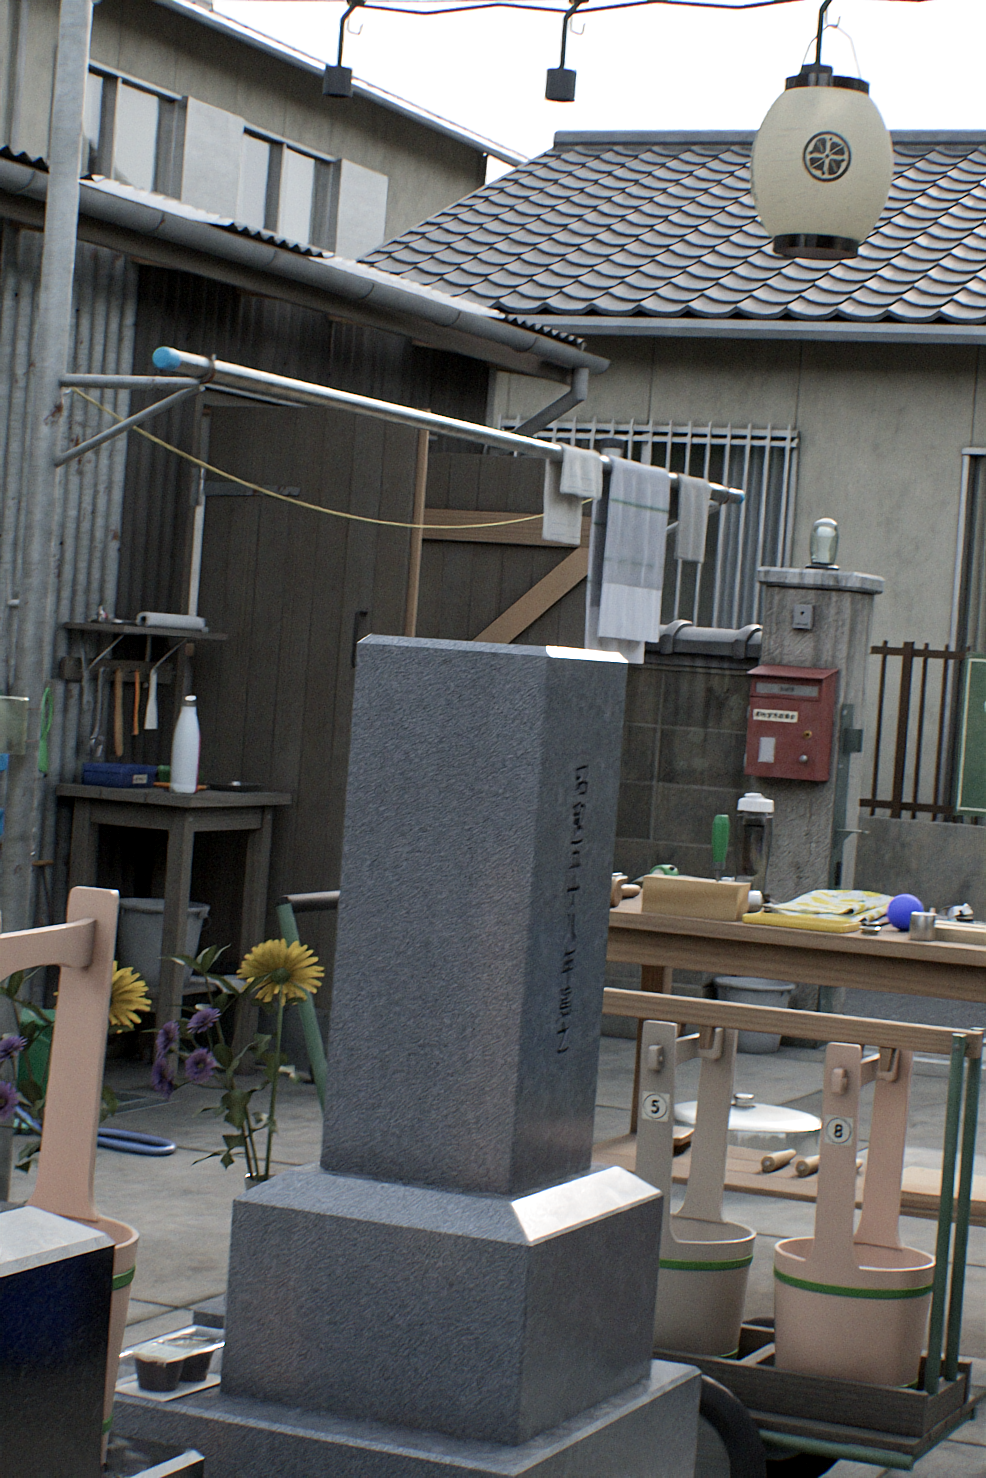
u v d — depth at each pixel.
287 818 8.614
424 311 9.242
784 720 9.984
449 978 3.325
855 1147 4.151
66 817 8.296
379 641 3.366
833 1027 4.282
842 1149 4.157
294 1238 3.304
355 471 8.503
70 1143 2.909
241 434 8.741
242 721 8.715
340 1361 3.281
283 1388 3.308
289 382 4.837
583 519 9.920
